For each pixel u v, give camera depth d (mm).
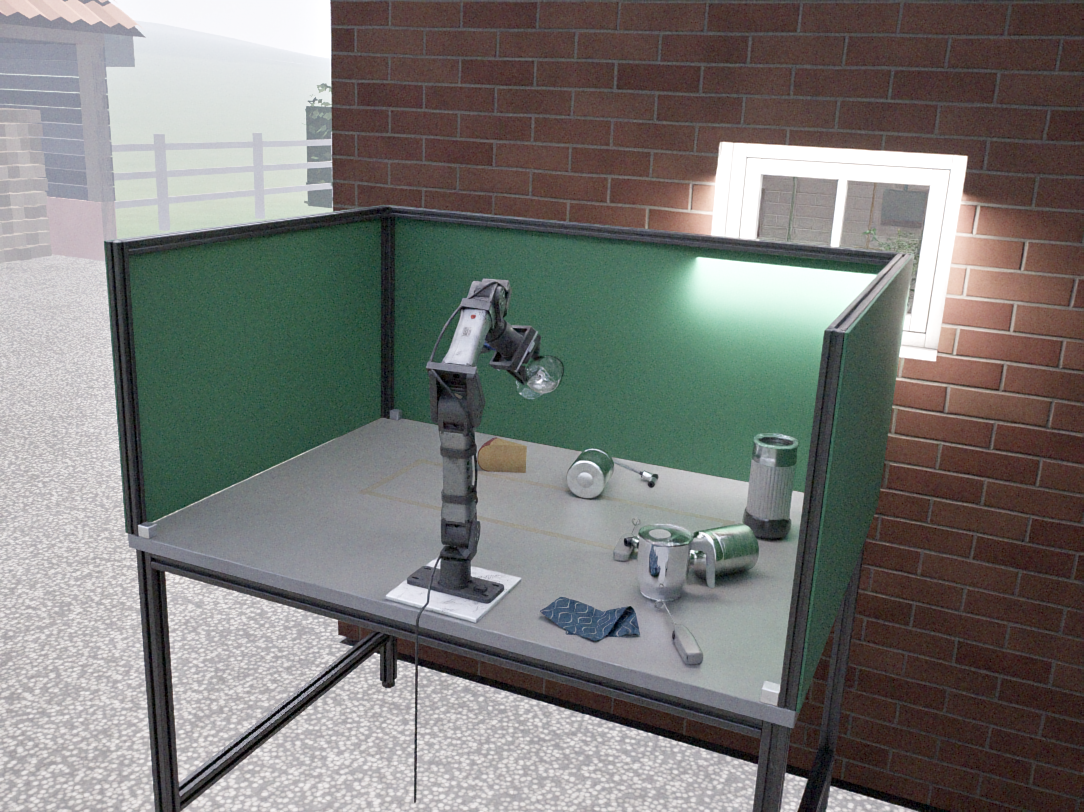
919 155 2618
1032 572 2612
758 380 2670
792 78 2568
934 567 2712
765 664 1846
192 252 2313
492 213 2999
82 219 11220
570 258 2805
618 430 2870
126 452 2209
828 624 1920
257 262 2521
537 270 2855
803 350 2603
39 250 11087
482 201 3003
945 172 2604
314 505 2466
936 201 2629
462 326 1973
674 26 2657
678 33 2657
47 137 11286
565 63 2801
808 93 2561
